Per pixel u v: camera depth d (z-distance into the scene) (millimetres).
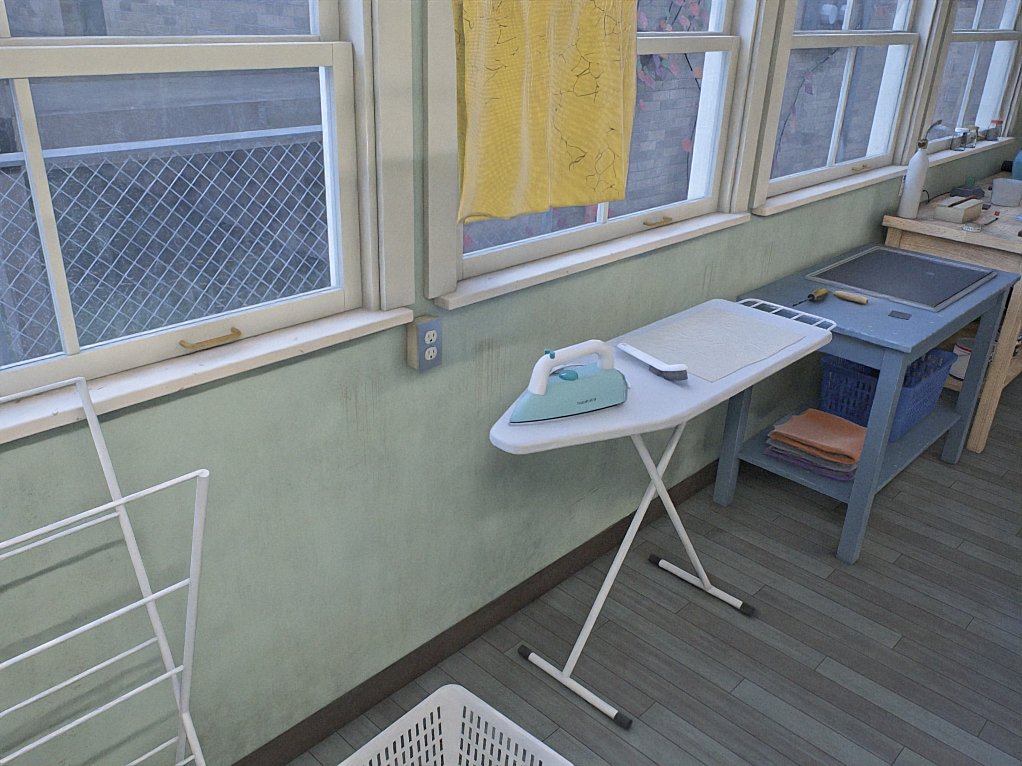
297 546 1844
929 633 2548
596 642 2459
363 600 2054
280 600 1858
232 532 1705
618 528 2857
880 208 3651
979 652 2481
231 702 1849
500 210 1104
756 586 2721
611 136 1186
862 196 3468
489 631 2484
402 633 2204
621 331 2496
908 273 3118
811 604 2650
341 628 2029
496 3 991
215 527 1671
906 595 2708
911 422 3245
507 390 2198
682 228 2521
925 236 3510
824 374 3261
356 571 2004
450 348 1993
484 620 2451
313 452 1792
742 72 2546
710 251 2722
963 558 2902
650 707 2242
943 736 2191
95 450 1442
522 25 1012
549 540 2576
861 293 2911
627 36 1202
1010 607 2674
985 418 3529
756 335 2287
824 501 3199
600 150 1184
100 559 1514
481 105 1031
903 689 2336
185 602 1677
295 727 2016
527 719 2190
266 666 1891
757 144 2722
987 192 4079
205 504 1089
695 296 2744
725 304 2510
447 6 1654
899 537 3002
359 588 2030
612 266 2359
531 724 2175
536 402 1760
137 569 1344
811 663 2414
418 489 2070
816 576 2780
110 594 1551
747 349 2193
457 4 983
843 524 3063
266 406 1667
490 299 2039
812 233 3234
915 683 2358
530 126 1104
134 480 1512
